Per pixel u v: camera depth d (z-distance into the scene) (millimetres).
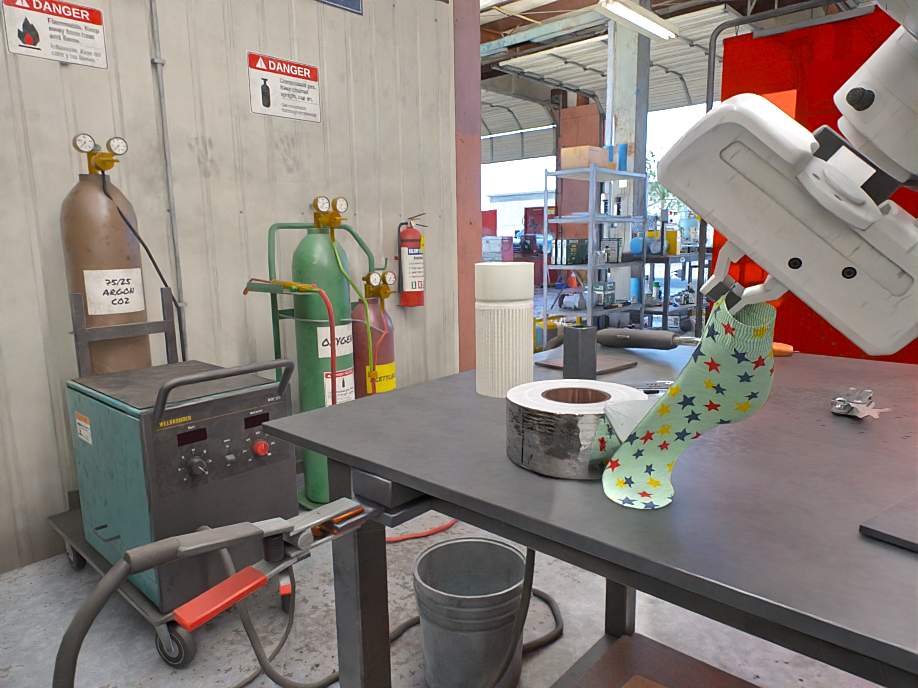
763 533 443
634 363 1018
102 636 1751
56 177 2098
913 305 385
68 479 2228
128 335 1994
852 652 386
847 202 377
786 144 375
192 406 1550
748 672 1560
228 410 1623
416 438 669
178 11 2334
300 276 2402
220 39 2462
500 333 820
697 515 474
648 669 1214
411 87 3225
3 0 1943
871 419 707
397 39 3129
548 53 9812
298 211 2804
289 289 2317
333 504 584
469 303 3741
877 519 446
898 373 933
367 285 2687
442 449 633
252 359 2719
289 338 2837
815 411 743
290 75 2704
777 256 415
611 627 1338
